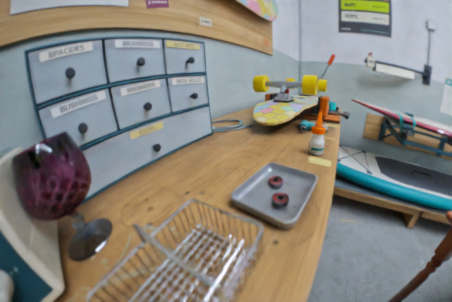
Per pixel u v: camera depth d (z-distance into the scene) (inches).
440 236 36.29
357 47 51.02
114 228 6.38
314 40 58.39
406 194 38.73
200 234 6.27
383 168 49.59
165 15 14.03
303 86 17.99
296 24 54.89
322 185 9.37
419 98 45.32
